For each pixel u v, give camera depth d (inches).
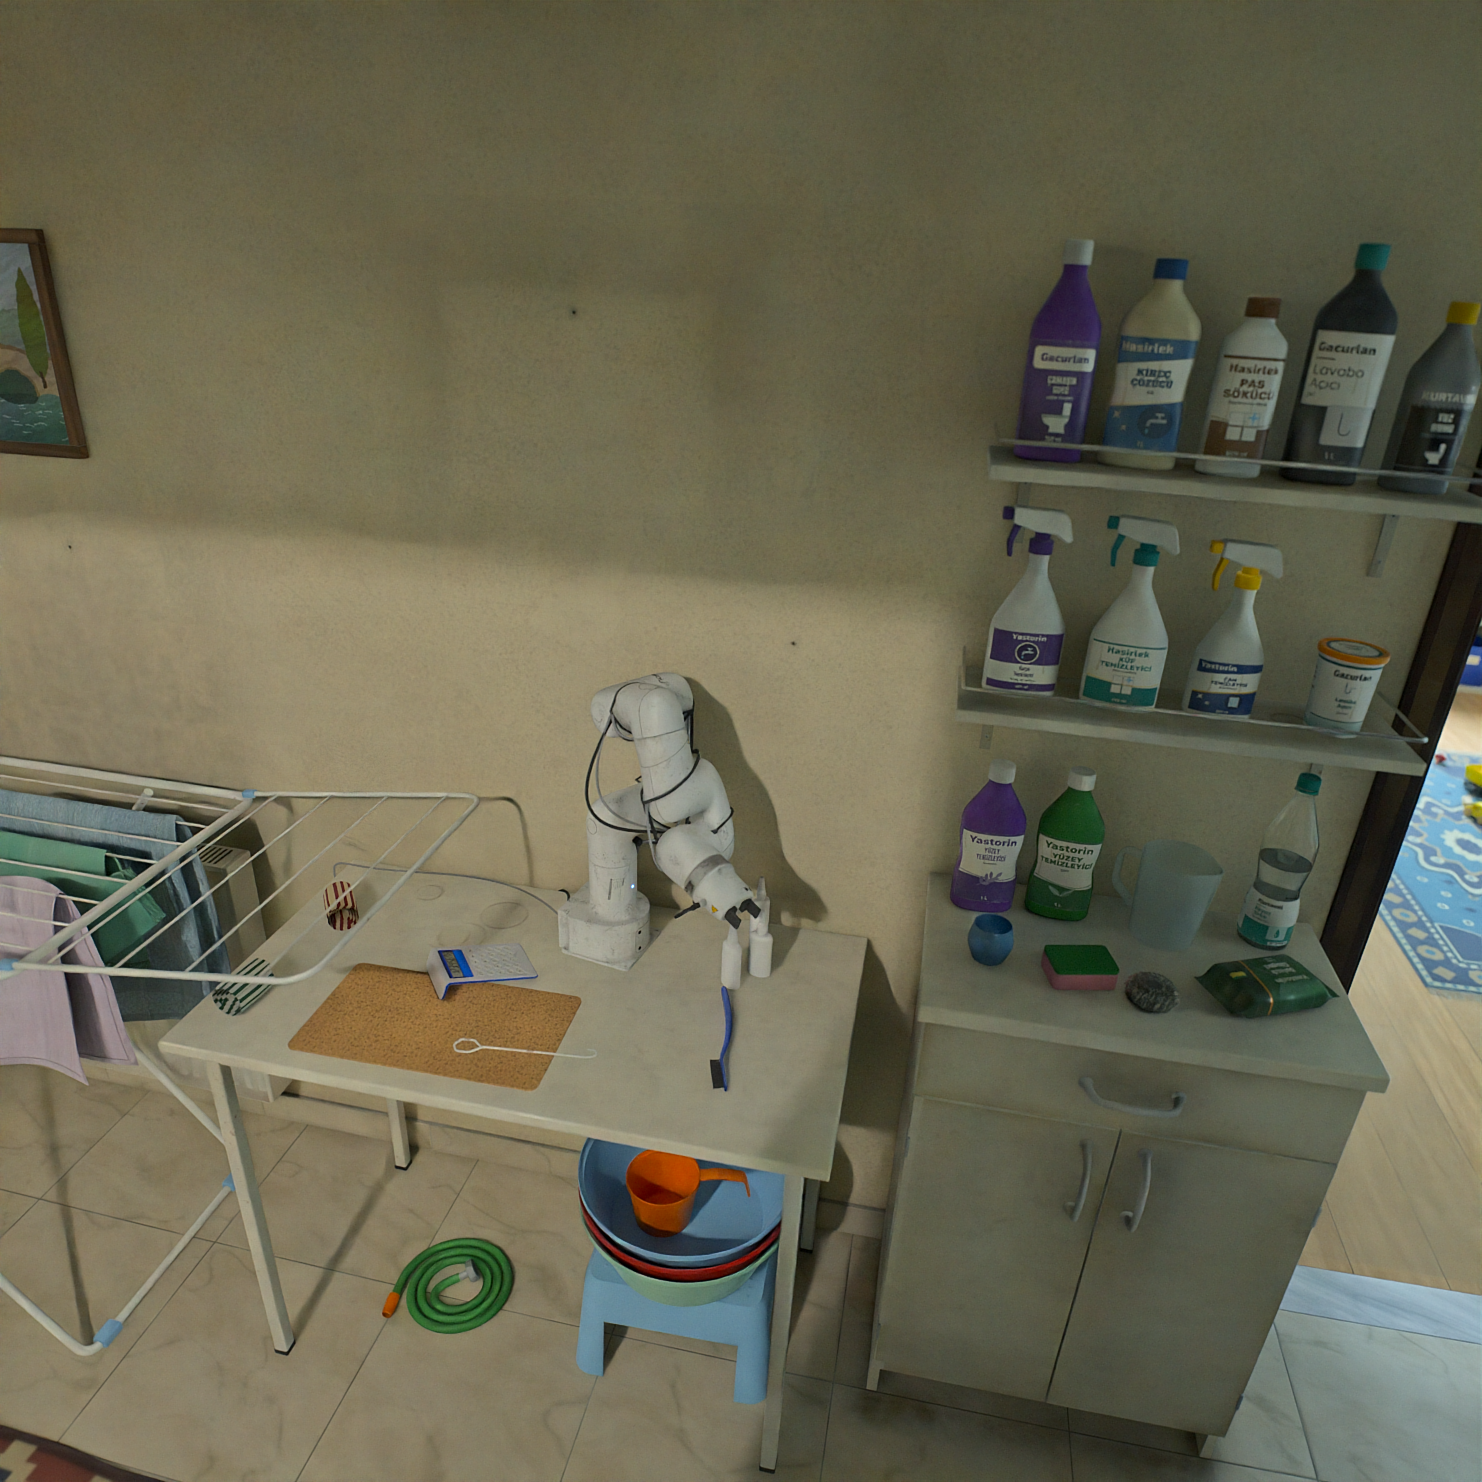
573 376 60.30
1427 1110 99.49
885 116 51.83
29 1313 68.75
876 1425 69.38
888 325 55.85
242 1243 79.87
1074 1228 60.92
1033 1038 55.00
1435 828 154.69
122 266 62.85
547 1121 54.73
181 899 69.97
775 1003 64.42
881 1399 71.08
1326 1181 56.05
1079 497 57.54
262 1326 73.60
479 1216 83.54
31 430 68.03
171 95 58.10
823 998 65.10
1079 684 60.75
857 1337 75.34
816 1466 66.71
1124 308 53.27
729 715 67.27
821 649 64.19
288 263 60.80
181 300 63.02
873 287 55.22
